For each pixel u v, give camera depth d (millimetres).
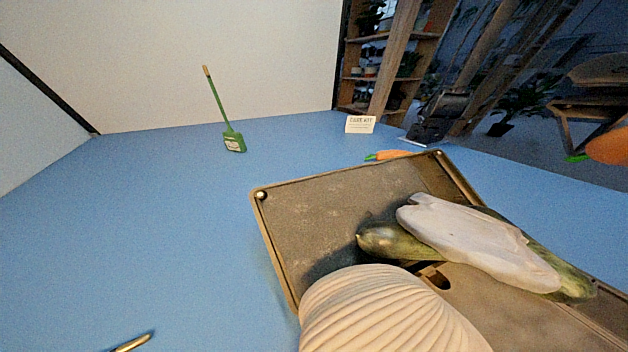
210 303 193
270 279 214
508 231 156
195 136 676
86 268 228
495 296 185
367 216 223
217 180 406
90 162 491
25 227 289
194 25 599
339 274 134
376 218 225
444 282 207
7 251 250
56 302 195
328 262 193
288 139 639
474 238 139
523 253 126
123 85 632
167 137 668
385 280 117
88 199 350
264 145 590
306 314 119
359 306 100
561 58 4621
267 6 640
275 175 423
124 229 283
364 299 103
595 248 247
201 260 236
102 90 619
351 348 86
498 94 2420
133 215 311
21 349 162
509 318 178
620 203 327
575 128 3039
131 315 184
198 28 608
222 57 691
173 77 673
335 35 802
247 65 744
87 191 373
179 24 583
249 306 190
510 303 180
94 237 270
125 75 616
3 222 299
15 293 203
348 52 1580
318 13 717
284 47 753
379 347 84
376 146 575
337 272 139
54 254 246
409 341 85
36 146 467
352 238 209
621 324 173
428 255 171
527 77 4078
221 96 787
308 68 857
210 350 160
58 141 534
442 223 159
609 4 4075
